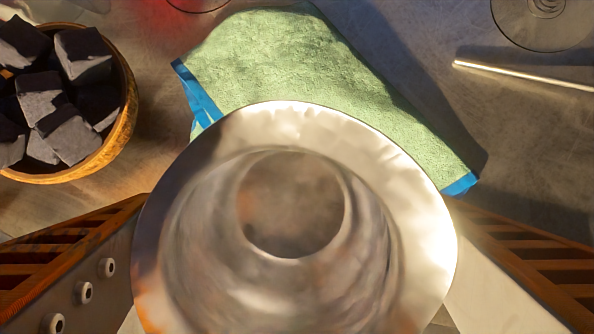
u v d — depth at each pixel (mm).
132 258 88
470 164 293
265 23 301
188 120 316
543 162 289
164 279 94
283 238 152
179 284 102
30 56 256
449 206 98
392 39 314
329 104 283
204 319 105
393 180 83
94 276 73
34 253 71
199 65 305
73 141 240
